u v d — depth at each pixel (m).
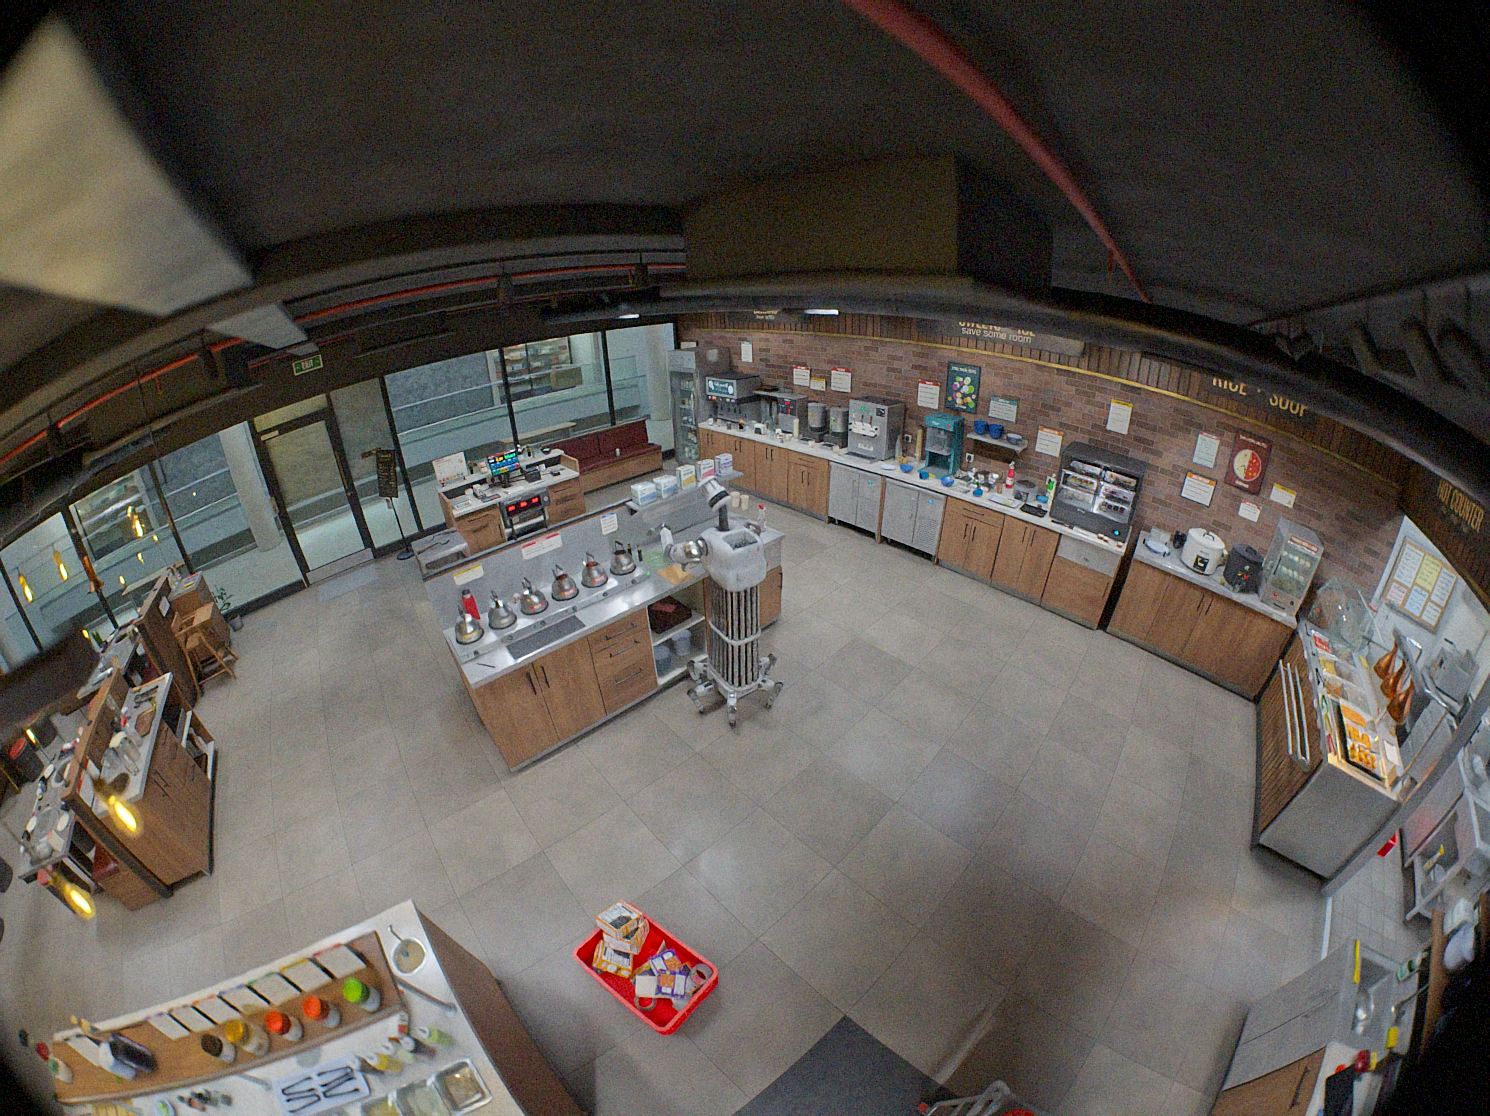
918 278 0.766
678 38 0.325
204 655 3.890
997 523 4.424
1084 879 2.028
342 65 0.220
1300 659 2.079
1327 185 0.166
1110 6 0.138
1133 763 2.626
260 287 0.663
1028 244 0.967
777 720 3.453
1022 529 4.231
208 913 1.682
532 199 0.929
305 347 3.019
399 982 0.921
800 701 3.602
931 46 0.243
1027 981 1.627
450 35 0.241
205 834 2.087
